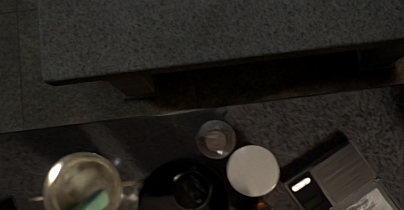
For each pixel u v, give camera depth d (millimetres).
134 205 490
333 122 504
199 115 506
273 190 492
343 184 479
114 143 502
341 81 1265
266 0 834
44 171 497
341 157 484
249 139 501
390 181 492
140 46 820
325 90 1260
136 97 1247
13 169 497
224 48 819
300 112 506
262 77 1268
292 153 498
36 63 1279
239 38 822
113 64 815
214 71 1272
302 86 1263
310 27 825
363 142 500
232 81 1267
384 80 1264
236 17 829
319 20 827
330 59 1276
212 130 466
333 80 1265
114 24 828
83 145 501
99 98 1261
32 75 1273
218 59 817
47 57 818
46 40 824
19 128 1248
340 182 480
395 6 830
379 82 1263
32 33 1295
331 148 499
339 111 506
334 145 500
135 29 826
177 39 822
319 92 1260
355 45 829
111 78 852
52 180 427
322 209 477
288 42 820
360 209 486
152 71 835
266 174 415
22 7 1308
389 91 510
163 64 815
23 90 1266
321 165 483
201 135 437
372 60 1186
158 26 827
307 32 823
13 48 1287
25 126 1248
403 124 503
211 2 834
